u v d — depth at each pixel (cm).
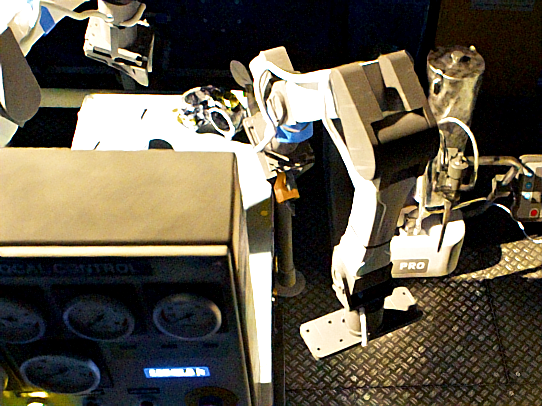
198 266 61.6
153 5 260.2
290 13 267.3
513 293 231.2
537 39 276.9
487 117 284.0
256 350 89.1
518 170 193.5
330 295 224.0
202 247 60.8
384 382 206.9
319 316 218.8
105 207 62.0
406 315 110.9
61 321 66.4
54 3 91.7
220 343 71.6
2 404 77.9
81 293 62.5
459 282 231.9
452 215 222.9
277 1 262.9
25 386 75.3
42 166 64.2
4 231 59.4
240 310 69.5
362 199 86.0
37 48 271.7
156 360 73.3
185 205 62.9
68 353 69.1
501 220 250.4
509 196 258.0
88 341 69.0
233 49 277.7
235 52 278.8
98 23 112.8
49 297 63.4
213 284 63.6
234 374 76.9
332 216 220.6
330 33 275.7
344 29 280.2
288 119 95.0
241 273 67.8
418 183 206.1
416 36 268.4
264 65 95.7
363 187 83.8
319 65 288.4
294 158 111.7
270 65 94.1
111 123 132.4
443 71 175.0
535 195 205.5
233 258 63.1
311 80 81.4
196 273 62.3
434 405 203.9
